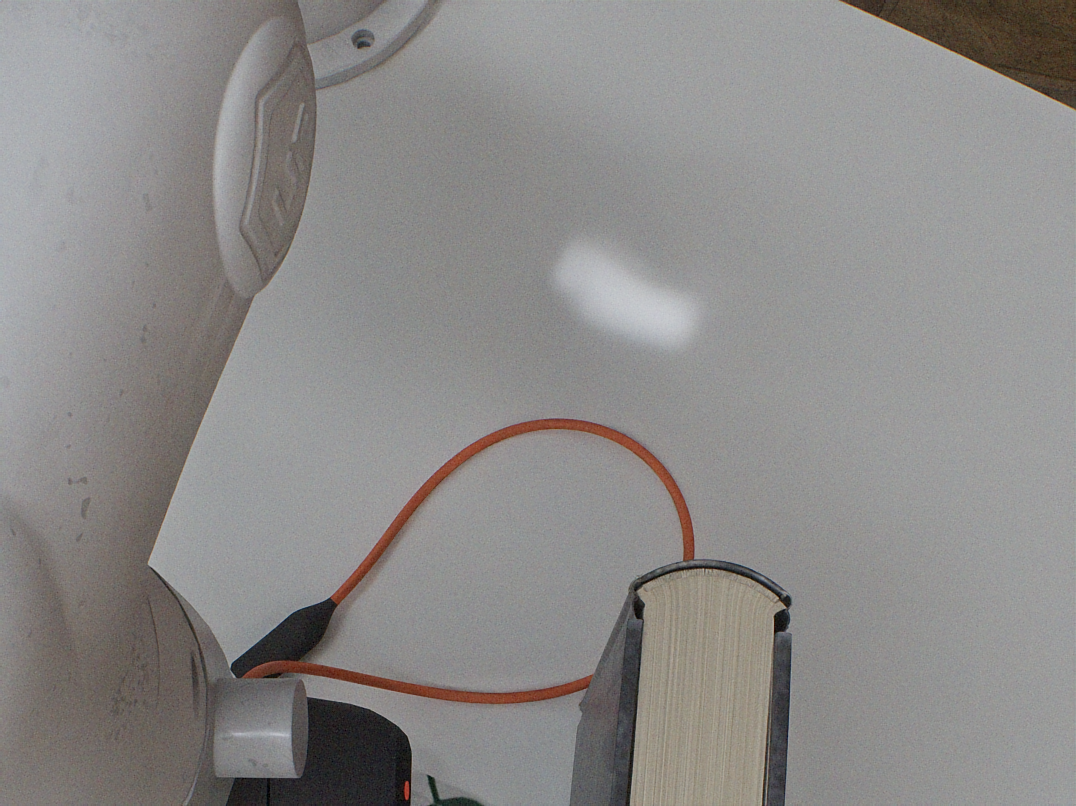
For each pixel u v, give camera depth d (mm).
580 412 551
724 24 557
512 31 557
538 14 557
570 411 551
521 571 549
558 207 554
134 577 209
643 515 550
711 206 555
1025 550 551
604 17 557
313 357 551
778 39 557
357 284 552
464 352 552
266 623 548
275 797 332
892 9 1359
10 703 179
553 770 547
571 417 551
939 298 554
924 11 1357
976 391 553
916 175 556
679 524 550
